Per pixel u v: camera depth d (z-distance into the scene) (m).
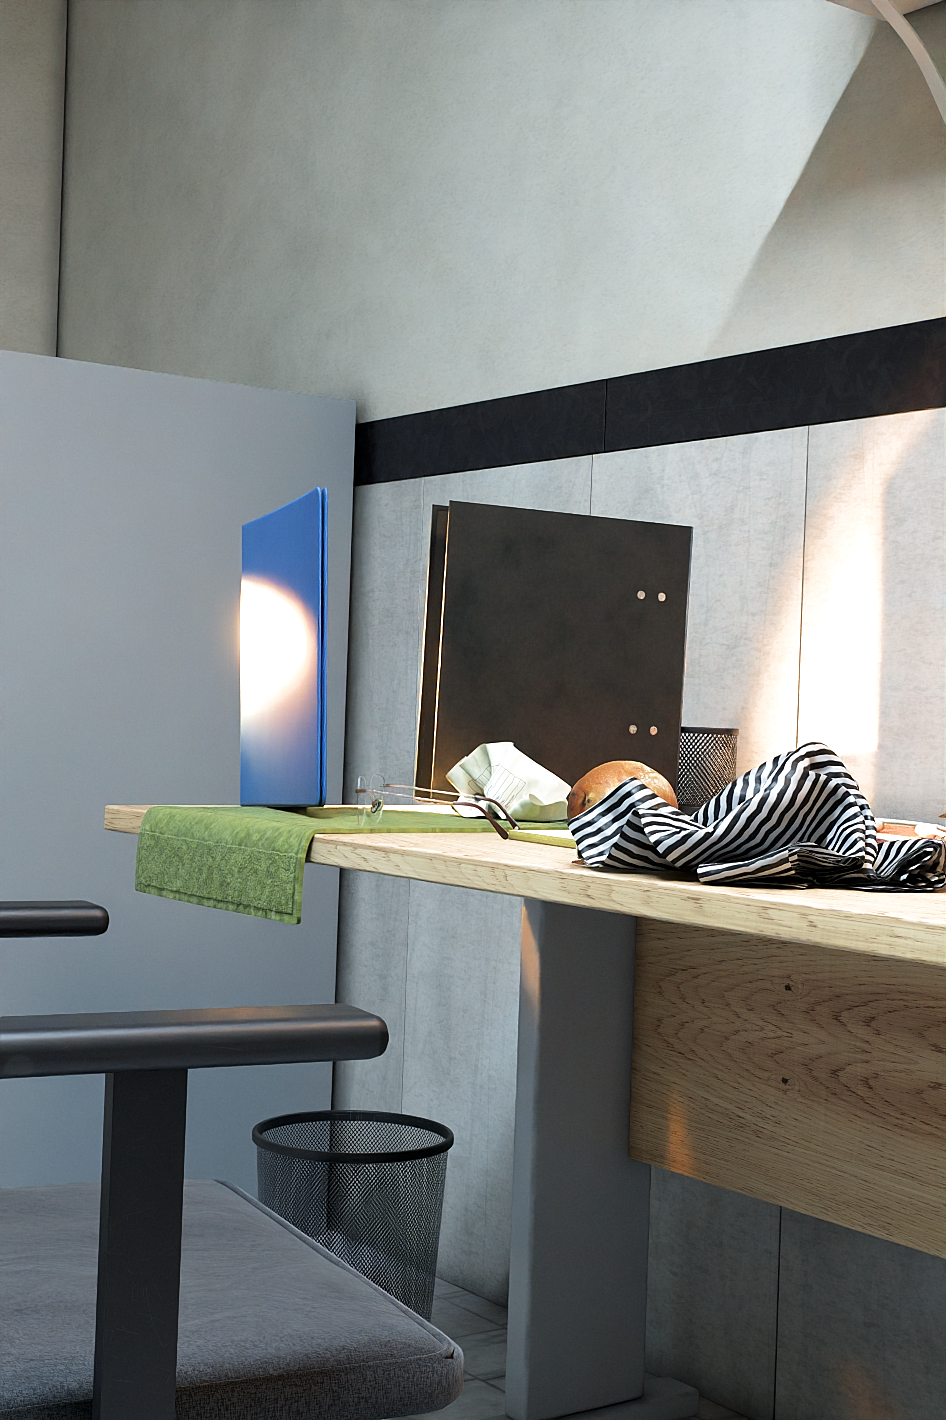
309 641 1.782
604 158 2.626
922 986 1.908
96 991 2.829
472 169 2.873
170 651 2.888
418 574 2.955
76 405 2.791
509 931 2.744
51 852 2.783
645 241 2.553
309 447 3.022
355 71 3.143
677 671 2.122
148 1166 1.020
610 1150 2.238
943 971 1.887
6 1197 1.417
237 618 2.953
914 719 2.159
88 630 2.810
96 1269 1.271
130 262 3.789
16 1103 2.761
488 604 2.039
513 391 2.776
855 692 2.231
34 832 2.767
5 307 3.985
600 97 2.637
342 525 3.060
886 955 1.111
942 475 2.137
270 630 1.915
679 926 2.193
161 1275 1.024
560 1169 2.195
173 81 3.662
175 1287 1.028
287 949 3.018
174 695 2.893
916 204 2.180
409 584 2.974
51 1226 1.361
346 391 3.138
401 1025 2.957
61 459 2.780
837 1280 2.228
